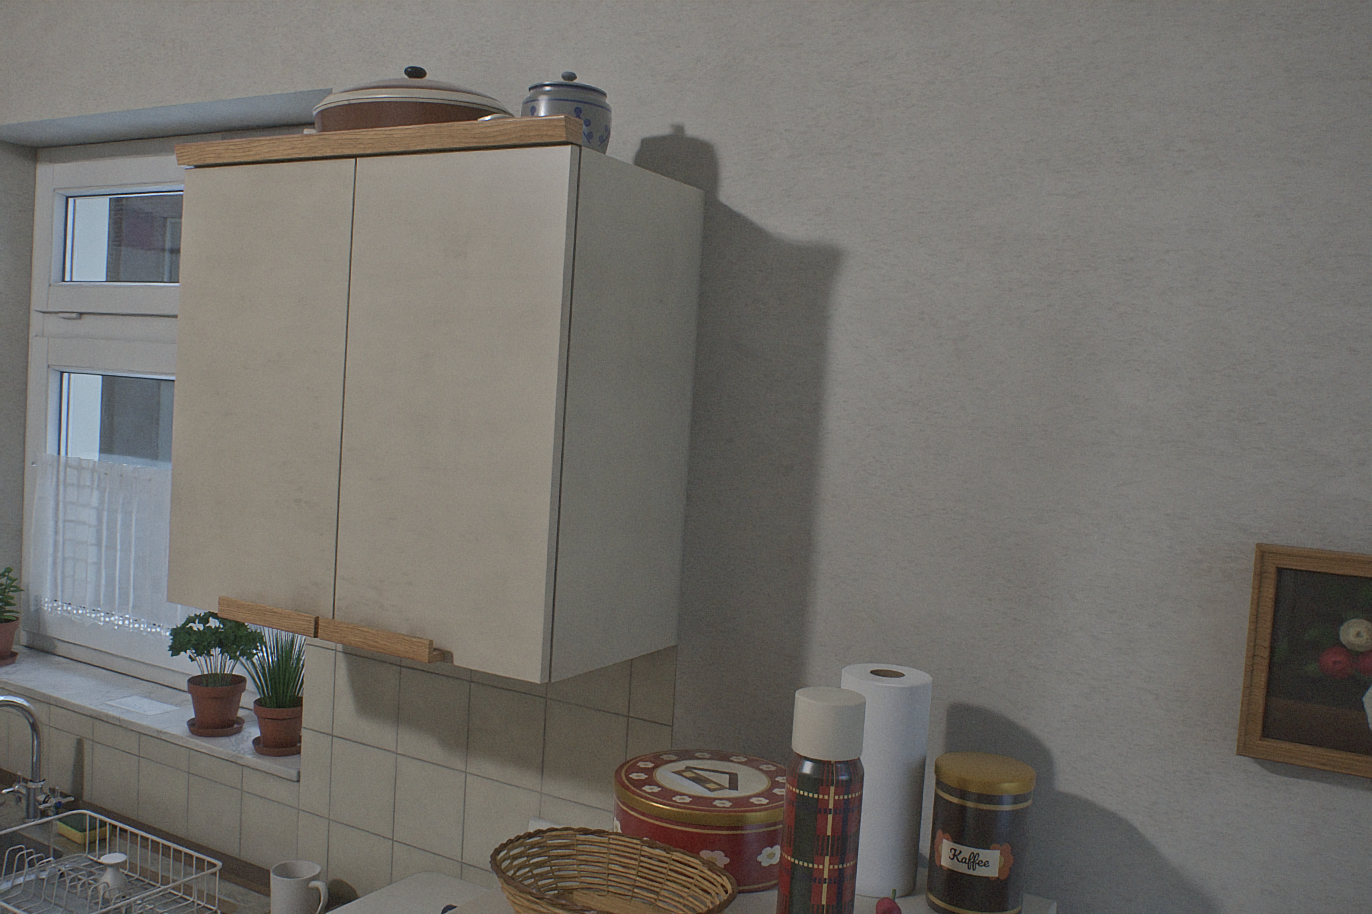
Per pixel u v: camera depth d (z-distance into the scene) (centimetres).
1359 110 129.2
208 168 171.7
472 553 148.7
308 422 162.3
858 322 158.4
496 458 146.6
